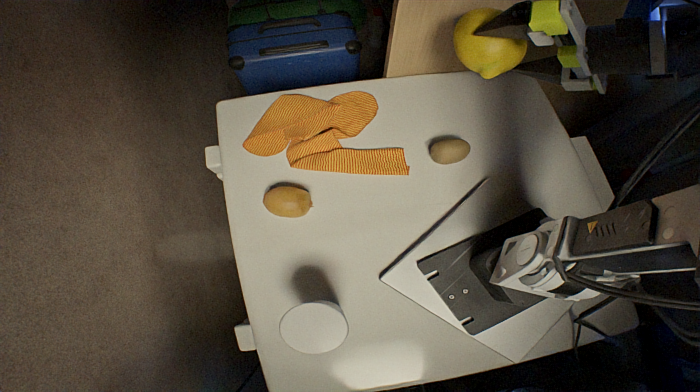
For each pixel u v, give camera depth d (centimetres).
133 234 39.1
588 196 46.8
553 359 114.1
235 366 55.6
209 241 63.7
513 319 39.7
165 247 46.3
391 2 114.1
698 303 12.8
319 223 45.1
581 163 48.6
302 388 38.2
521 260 29.5
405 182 47.1
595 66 25.8
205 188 68.9
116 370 27.6
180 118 62.6
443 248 42.5
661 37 20.8
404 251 44.1
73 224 28.9
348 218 45.4
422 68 53.2
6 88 22.5
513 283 34.0
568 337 40.4
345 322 31.0
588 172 49.3
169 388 34.5
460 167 47.9
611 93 71.9
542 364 113.6
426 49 47.8
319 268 43.3
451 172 47.6
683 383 70.7
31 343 19.8
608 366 107.4
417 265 41.4
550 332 40.6
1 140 21.8
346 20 97.6
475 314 39.1
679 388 70.2
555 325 40.9
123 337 30.8
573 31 23.0
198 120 72.8
